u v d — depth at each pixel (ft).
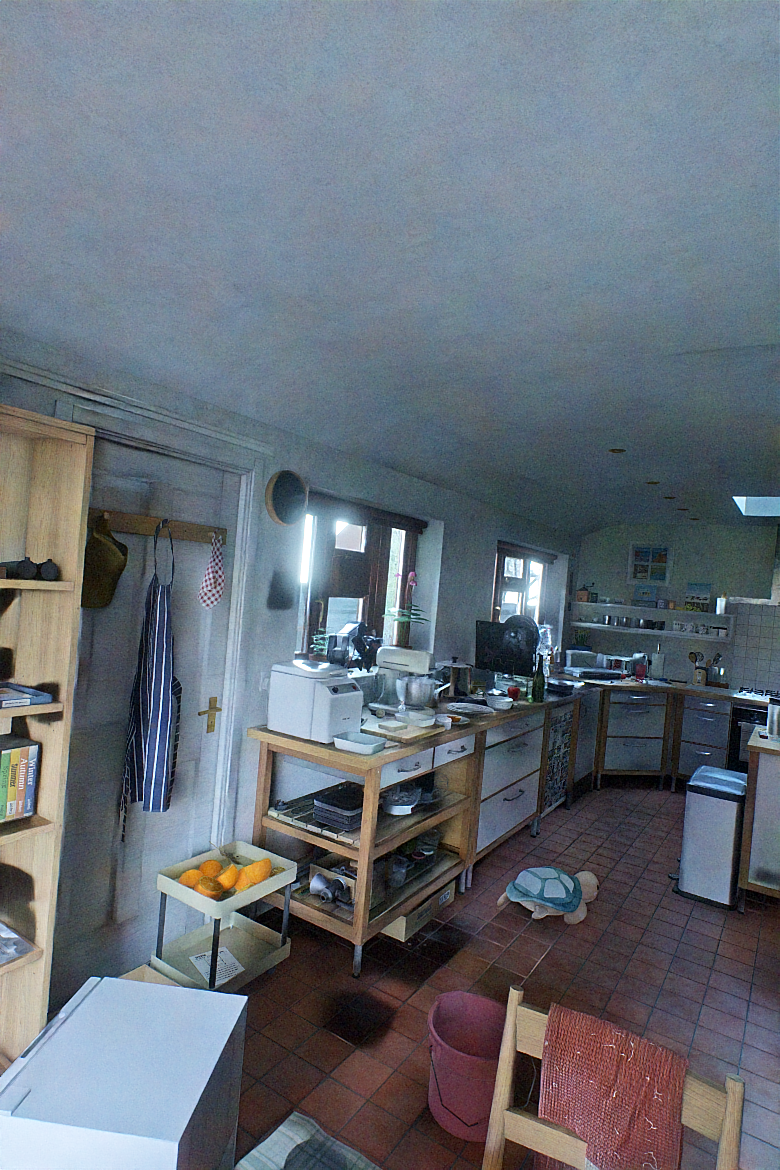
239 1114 6.215
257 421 9.064
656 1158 3.196
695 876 11.640
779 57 3.081
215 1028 5.020
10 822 5.927
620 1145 3.263
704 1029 8.069
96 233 5.286
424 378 8.262
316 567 11.480
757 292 5.338
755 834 11.184
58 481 6.199
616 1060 3.337
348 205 4.598
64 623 6.050
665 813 16.419
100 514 7.279
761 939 10.448
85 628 7.324
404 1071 6.946
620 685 17.894
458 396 8.906
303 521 10.037
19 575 5.711
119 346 6.910
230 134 3.956
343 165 4.159
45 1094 4.271
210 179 4.430
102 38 3.310
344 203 4.577
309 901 9.165
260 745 9.512
